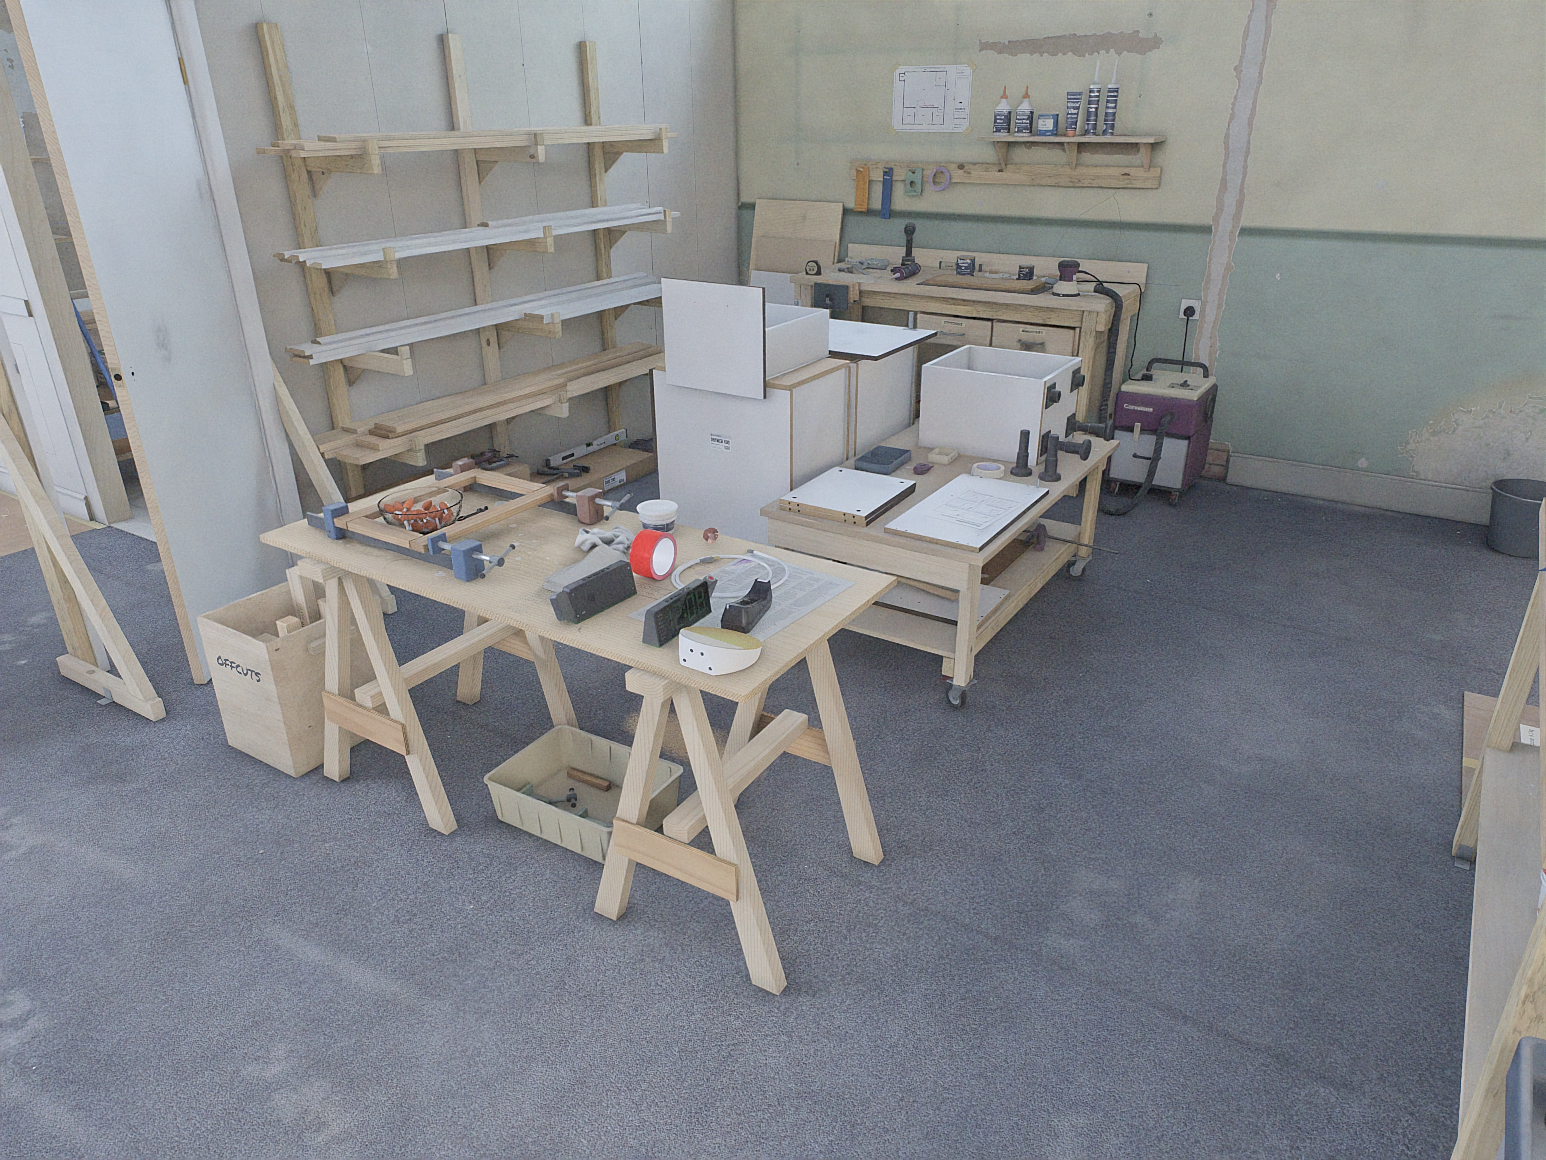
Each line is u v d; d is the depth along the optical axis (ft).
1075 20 15.813
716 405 11.739
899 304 17.003
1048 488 11.432
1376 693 10.998
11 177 13.668
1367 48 14.064
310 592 10.289
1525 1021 4.665
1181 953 7.709
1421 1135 6.392
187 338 11.001
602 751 9.560
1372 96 14.209
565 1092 6.675
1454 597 13.049
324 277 13.085
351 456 12.881
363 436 13.304
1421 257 14.529
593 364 16.789
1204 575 13.692
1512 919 6.554
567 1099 6.629
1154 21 15.266
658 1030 7.103
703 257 19.506
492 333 15.513
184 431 10.939
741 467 11.853
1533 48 13.200
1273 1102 6.589
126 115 10.046
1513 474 14.833
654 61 17.310
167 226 10.671
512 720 10.634
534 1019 7.199
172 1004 7.367
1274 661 11.622
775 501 11.136
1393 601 12.959
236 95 11.874
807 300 17.752
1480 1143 4.977
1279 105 14.801
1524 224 13.824
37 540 10.963
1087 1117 6.492
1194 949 7.744
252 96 12.022
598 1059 6.897
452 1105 6.602
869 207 18.605
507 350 15.996
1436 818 9.123
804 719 8.519
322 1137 6.418
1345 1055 6.907
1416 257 14.559
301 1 12.261
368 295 13.799
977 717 10.617
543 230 14.388
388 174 13.665
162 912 8.192
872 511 10.532
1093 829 8.997
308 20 12.374
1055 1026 7.114
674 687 6.639
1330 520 15.399
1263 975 7.519
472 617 10.361
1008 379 11.923
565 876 8.504
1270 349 15.924
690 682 6.481
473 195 14.695
